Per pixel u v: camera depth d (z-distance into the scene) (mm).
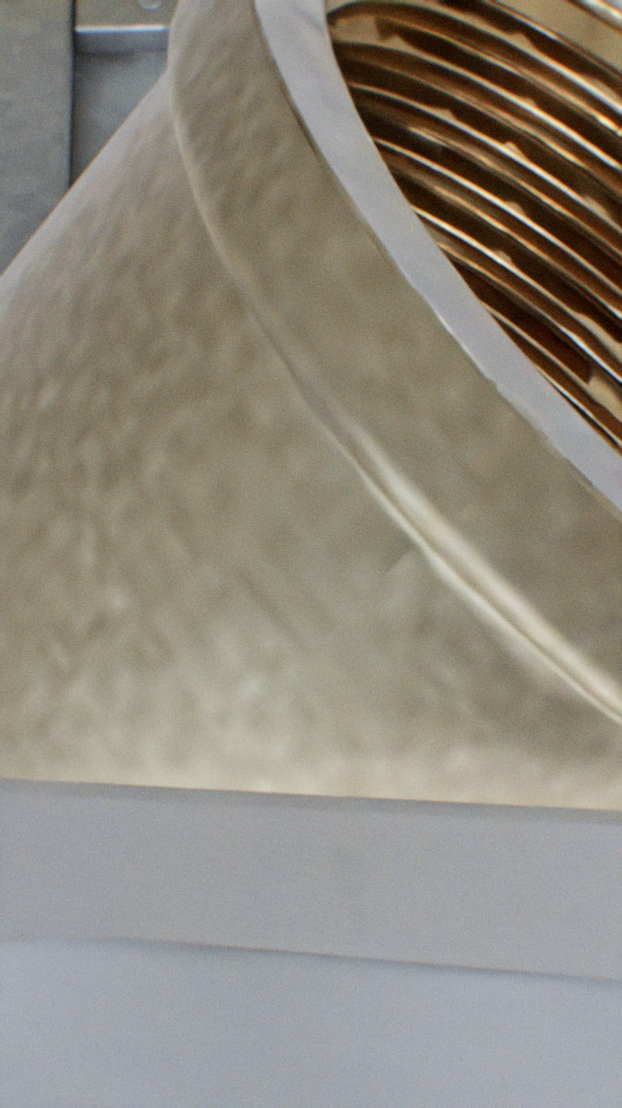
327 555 96
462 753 97
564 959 63
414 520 94
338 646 97
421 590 95
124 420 101
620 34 128
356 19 120
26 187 1407
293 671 98
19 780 78
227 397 98
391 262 92
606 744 95
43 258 110
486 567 92
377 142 127
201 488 99
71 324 105
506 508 92
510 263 134
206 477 99
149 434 100
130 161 107
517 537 92
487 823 73
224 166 98
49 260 110
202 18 103
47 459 104
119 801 73
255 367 98
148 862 68
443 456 92
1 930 63
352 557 96
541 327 136
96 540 102
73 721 102
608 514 90
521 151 130
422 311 92
